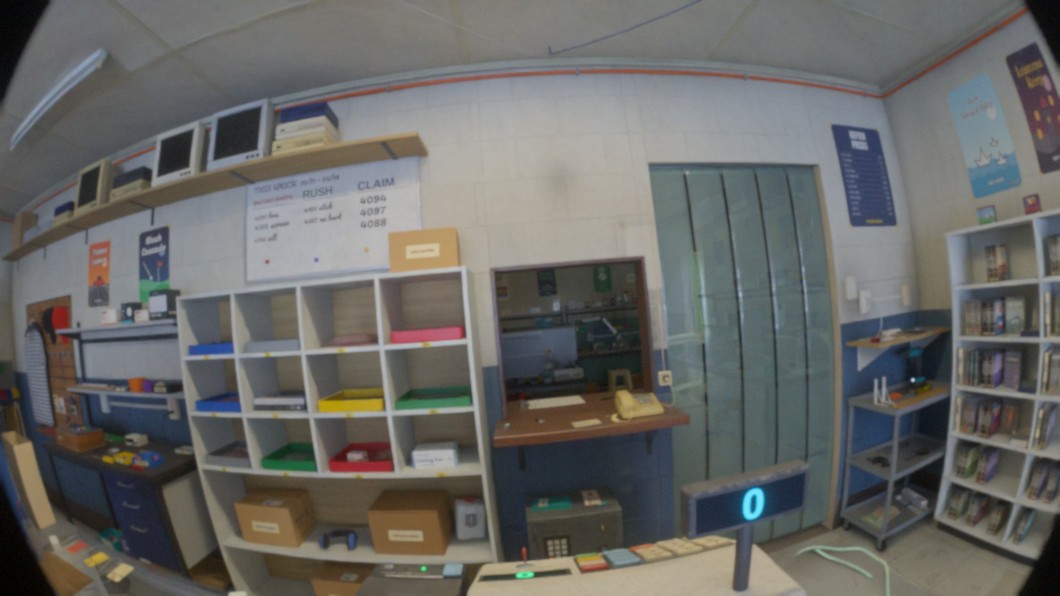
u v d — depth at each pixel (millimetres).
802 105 2176
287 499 1794
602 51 2047
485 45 1919
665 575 437
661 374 2050
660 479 2057
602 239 2091
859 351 2117
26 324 1875
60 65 885
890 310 2152
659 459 2060
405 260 1750
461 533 1835
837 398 2156
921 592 402
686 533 371
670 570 445
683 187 4944
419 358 2020
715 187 4998
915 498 1827
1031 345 1189
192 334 1730
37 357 1781
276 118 2049
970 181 1604
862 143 2186
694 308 6509
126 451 1630
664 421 1762
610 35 1738
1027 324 1229
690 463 3772
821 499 2328
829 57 1953
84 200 1720
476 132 2087
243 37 1444
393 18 1600
